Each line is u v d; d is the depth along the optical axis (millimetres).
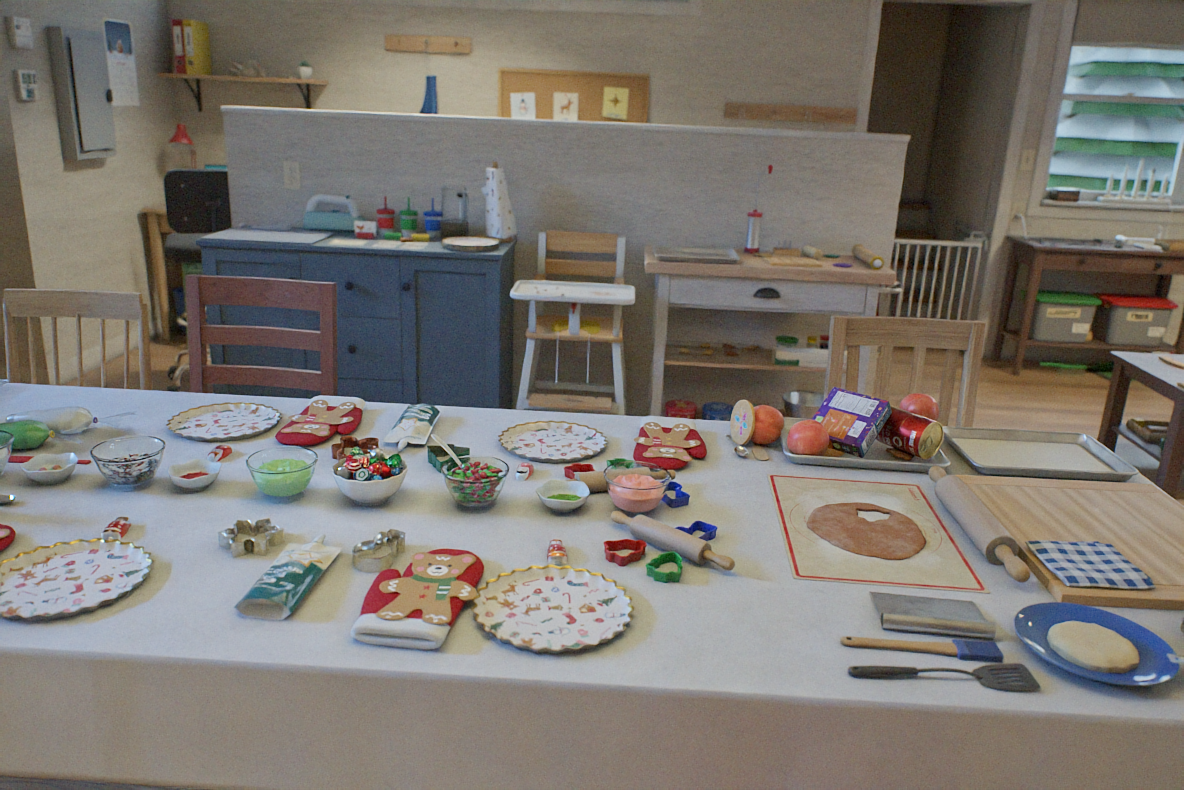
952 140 6706
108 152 4756
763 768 1178
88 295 2598
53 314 2610
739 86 5384
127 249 5119
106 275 4926
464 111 5501
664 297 3619
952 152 6692
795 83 5365
